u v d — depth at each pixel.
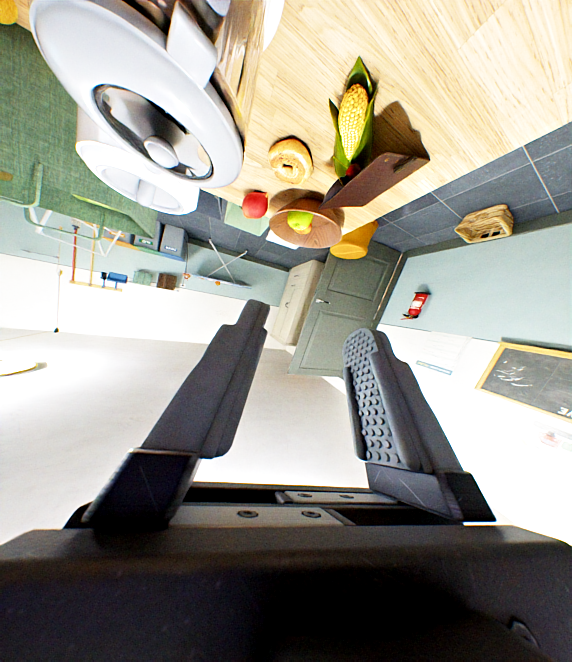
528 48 0.176
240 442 1.293
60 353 2.138
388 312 2.144
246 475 1.054
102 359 2.186
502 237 1.370
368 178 0.296
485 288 1.407
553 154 0.833
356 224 0.545
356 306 2.177
